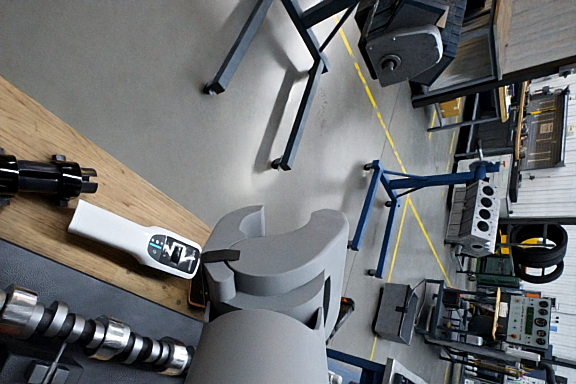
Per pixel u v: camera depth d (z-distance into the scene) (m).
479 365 5.457
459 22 1.382
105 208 0.477
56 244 0.432
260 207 0.250
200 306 0.565
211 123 1.779
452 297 4.723
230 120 1.881
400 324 3.389
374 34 1.351
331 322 0.214
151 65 1.502
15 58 1.129
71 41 1.254
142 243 0.457
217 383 0.114
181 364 0.462
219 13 1.778
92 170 0.412
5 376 0.344
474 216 2.485
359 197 3.181
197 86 1.698
